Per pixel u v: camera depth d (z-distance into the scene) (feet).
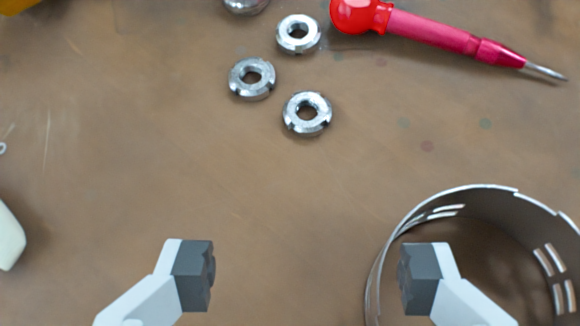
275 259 0.698
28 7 0.874
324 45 0.870
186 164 0.773
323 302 0.669
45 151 0.795
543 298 0.655
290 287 0.680
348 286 0.677
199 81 0.845
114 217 0.737
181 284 0.439
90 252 0.714
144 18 0.917
